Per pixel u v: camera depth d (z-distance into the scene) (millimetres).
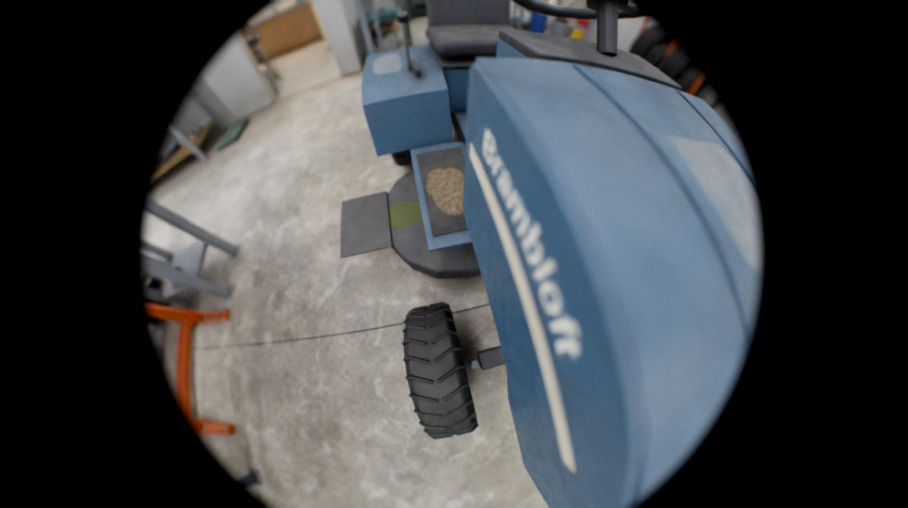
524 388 253
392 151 718
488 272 346
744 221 110
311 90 1674
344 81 1676
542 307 166
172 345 686
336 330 777
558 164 120
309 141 1267
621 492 65
